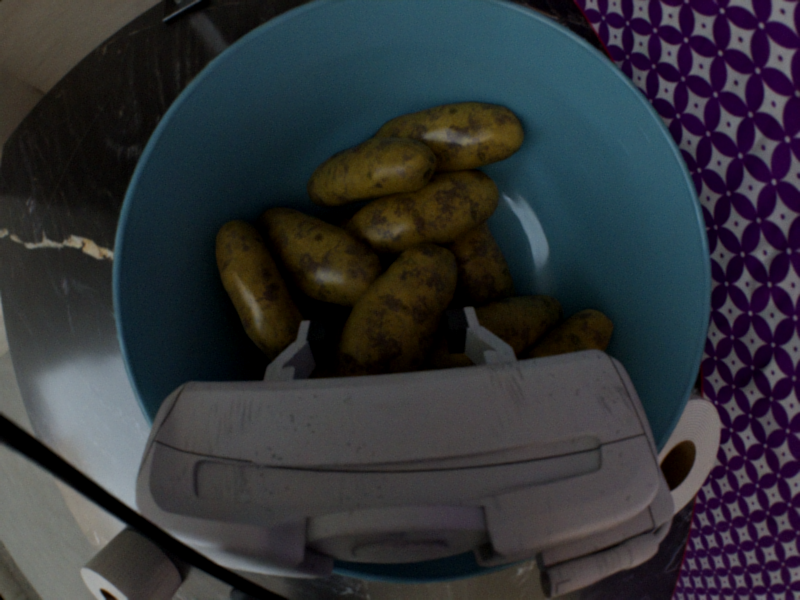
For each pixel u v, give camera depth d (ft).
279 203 0.771
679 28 0.501
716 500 0.773
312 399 0.401
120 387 0.857
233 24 0.812
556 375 0.406
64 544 3.666
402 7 0.432
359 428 0.369
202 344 0.584
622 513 0.257
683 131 0.691
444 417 0.375
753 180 0.506
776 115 0.353
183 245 0.538
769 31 0.242
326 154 0.768
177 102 0.397
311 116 0.641
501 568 0.437
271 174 0.703
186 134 0.445
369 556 0.288
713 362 0.815
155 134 0.399
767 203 0.482
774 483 0.488
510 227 0.845
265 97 0.518
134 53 0.803
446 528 0.249
